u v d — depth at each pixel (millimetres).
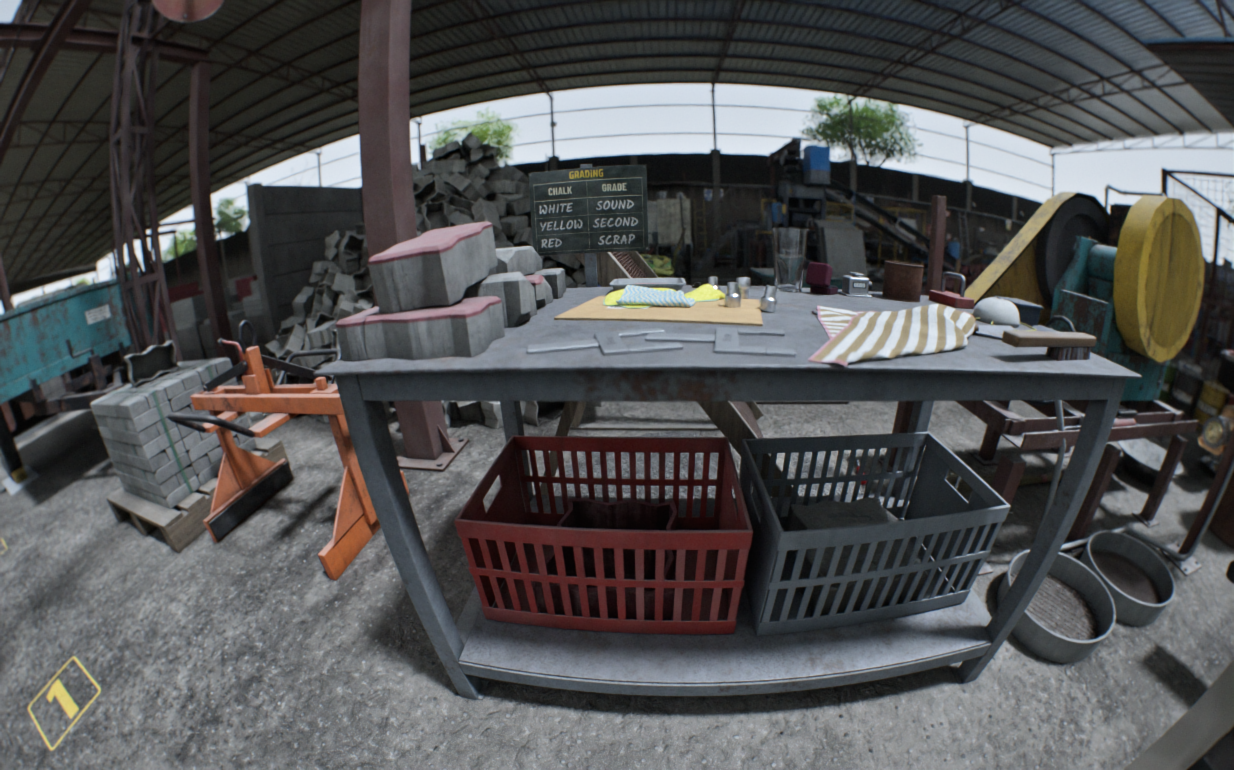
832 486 1045
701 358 473
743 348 489
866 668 665
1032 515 1176
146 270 1770
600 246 1057
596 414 2320
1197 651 354
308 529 1363
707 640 794
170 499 1159
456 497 1607
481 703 802
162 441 1145
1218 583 462
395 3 1142
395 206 1455
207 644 780
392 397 527
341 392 533
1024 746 474
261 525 1351
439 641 725
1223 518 600
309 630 930
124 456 1103
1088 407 462
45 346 1100
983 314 682
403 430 1816
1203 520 578
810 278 930
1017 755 464
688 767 656
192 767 435
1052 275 1151
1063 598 794
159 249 1739
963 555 691
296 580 1106
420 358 522
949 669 739
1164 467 841
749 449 1014
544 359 493
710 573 972
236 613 921
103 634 634
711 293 817
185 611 863
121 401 1014
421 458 1862
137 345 1763
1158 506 865
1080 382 414
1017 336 422
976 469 1534
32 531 875
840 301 846
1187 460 1135
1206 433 870
